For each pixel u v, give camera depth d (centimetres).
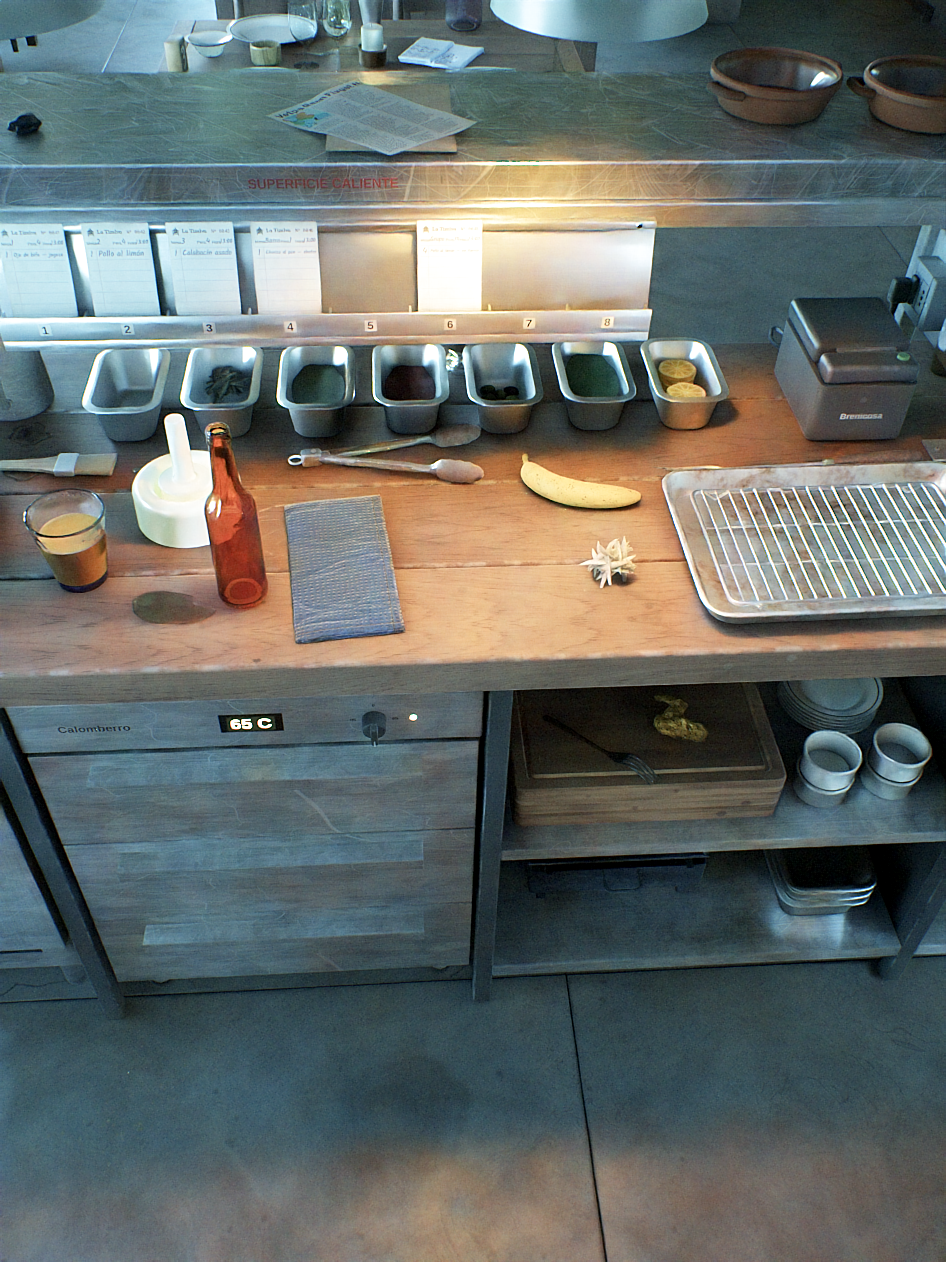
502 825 158.1
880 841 167.2
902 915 193.0
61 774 145.3
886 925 193.6
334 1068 185.9
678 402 157.2
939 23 590.4
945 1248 168.1
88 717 137.9
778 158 128.5
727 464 157.6
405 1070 185.9
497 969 187.0
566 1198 172.1
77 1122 178.8
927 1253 167.6
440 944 182.0
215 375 162.8
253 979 197.0
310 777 144.0
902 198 132.0
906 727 169.8
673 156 128.3
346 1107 181.4
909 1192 173.7
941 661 134.9
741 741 166.7
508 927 191.9
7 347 131.5
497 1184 173.3
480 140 130.5
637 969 200.0
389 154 124.2
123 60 532.4
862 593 138.5
